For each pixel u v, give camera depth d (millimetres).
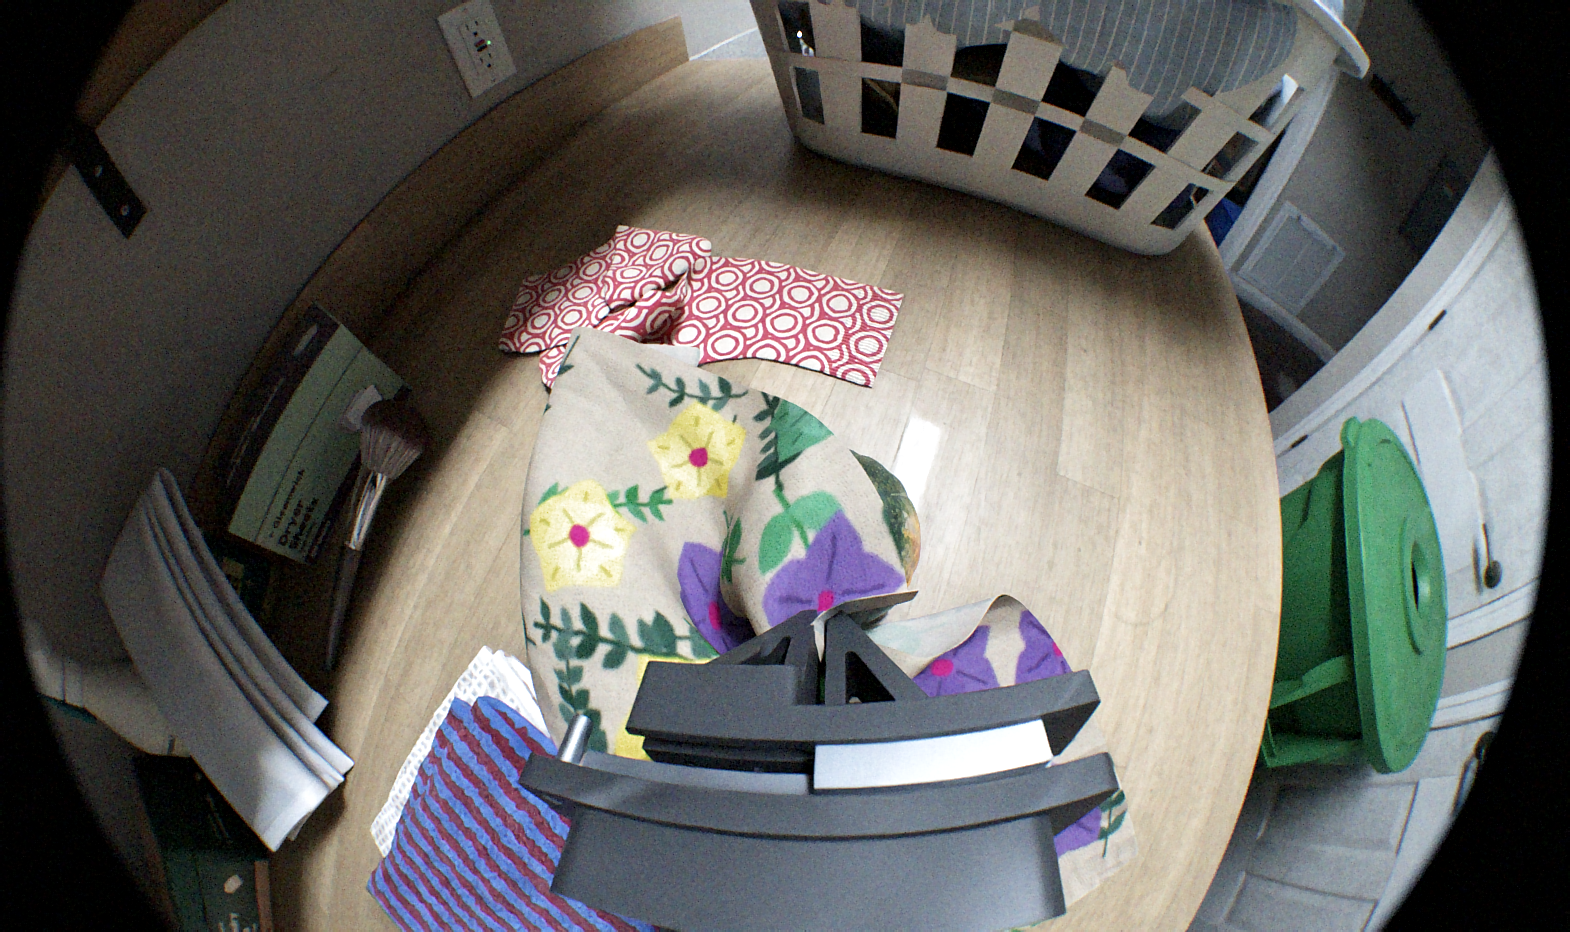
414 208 304
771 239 287
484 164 355
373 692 164
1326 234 820
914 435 211
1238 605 144
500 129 349
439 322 295
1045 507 188
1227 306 238
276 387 175
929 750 58
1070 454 198
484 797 115
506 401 246
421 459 234
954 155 267
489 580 194
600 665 131
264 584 181
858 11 188
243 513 139
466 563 199
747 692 73
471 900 88
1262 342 1353
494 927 83
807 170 330
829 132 297
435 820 106
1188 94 124
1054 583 171
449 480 224
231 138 97
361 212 259
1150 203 210
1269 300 1364
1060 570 173
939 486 198
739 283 266
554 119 407
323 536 206
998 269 260
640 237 285
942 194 303
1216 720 119
